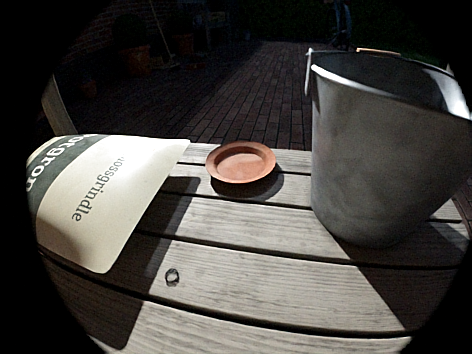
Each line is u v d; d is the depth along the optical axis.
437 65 2.944
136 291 0.273
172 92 1.639
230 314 0.251
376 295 0.257
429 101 0.303
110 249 0.259
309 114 1.221
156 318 0.244
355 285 0.271
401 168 0.185
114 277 0.285
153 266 0.301
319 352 0.212
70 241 0.253
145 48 2.014
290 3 4.552
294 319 0.243
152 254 0.316
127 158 0.370
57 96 0.539
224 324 0.241
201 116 1.241
